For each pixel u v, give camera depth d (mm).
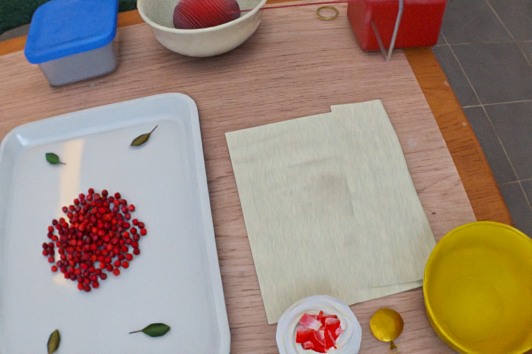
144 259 440
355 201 467
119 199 477
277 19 629
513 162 1362
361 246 442
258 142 511
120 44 616
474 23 1733
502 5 1809
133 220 455
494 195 468
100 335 398
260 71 573
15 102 568
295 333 358
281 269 432
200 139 491
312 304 369
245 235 454
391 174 478
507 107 1486
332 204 467
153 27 530
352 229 452
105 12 556
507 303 397
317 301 373
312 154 501
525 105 1490
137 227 459
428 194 471
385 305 410
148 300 417
